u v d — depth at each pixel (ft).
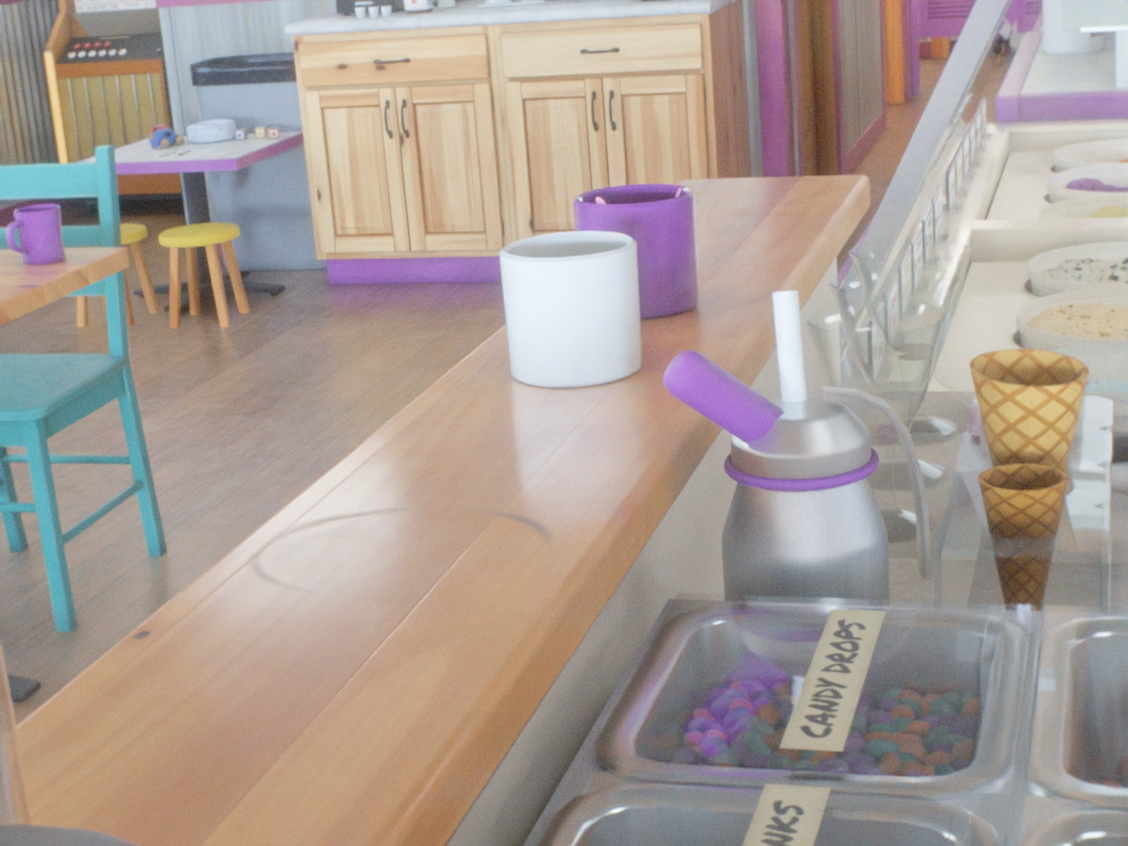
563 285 3.314
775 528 2.992
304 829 1.888
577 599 2.480
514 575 2.516
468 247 21.057
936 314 6.783
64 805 1.975
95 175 12.806
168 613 2.478
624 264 3.352
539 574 2.513
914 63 33.746
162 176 27.302
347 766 2.014
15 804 1.985
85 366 12.749
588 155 20.409
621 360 3.386
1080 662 2.692
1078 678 2.680
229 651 2.340
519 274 3.345
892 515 4.445
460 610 2.413
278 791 1.971
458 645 2.305
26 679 11.295
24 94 27.748
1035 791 2.286
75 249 11.646
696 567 3.641
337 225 21.444
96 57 27.161
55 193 12.913
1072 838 2.164
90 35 27.595
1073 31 12.846
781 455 2.959
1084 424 4.997
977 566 4.099
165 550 13.544
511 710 2.217
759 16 21.391
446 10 21.011
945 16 33.457
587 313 3.332
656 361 3.509
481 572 2.536
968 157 9.465
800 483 2.952
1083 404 5.168
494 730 2.158
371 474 2.984
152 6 27.334
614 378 3.385
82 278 11.096
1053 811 2.239
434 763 2.011
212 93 22.483
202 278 21.733
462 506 2.802
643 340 3.666
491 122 20.563
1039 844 2.147
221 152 20.797
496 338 3.771
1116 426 4.960
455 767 2.034
